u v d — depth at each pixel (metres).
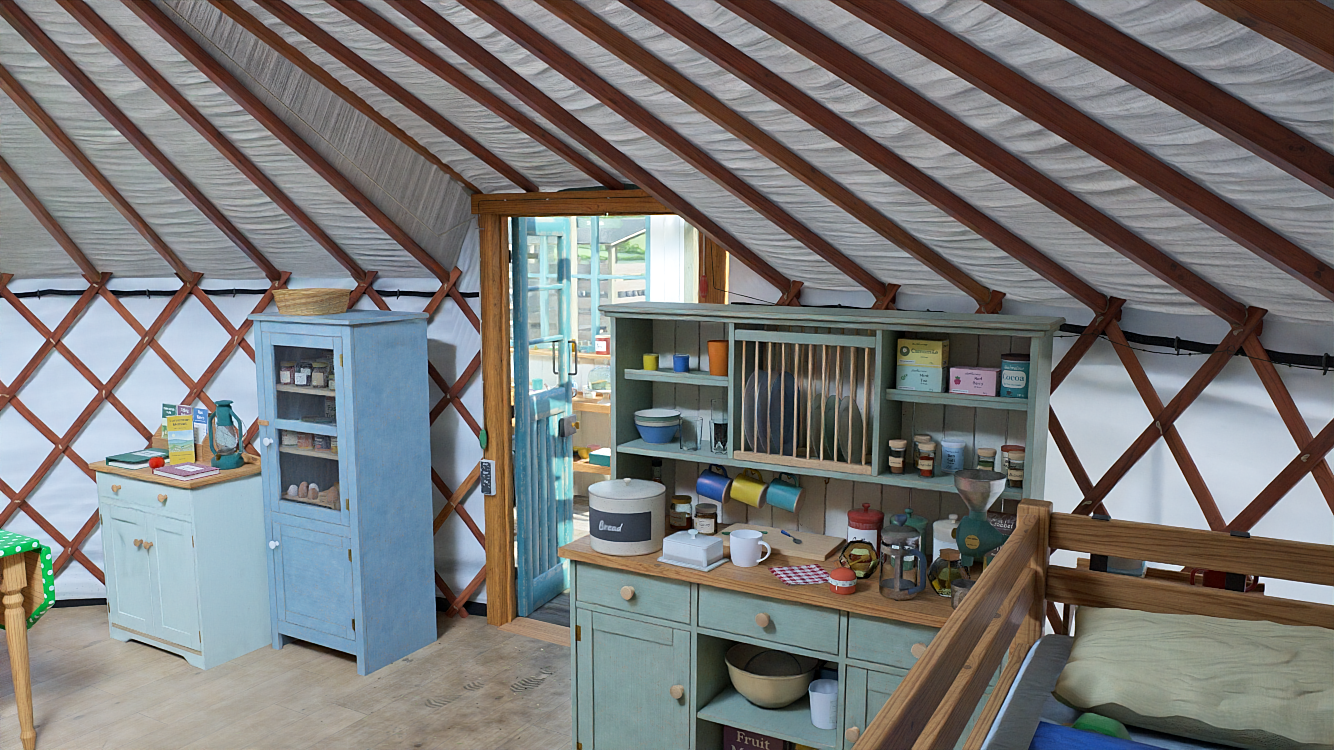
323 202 3.887
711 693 2.879
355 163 3.694
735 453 2.888
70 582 4.712
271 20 3.040
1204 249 2.003
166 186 3.803
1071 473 2.772
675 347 3.192
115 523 4.270
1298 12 0.992
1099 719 1.300
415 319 4.149
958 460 2.713
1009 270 2.698
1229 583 1.683
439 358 4.572
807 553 2.828
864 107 2.041
